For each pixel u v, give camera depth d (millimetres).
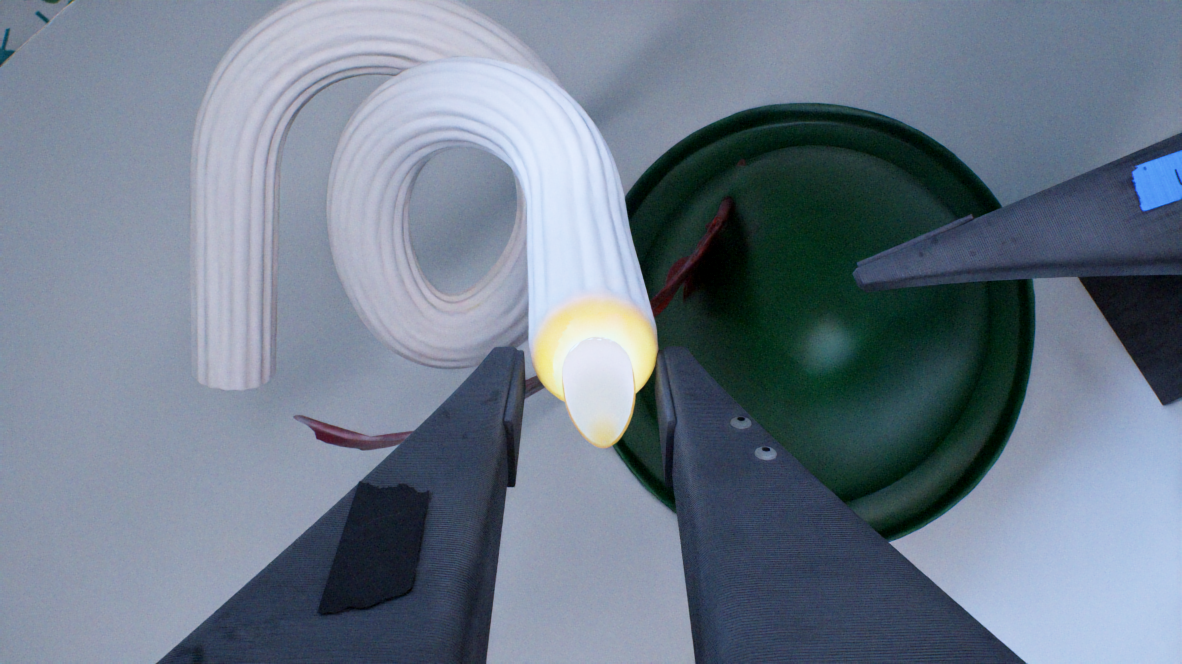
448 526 101
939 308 386
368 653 82
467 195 529
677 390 133
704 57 544
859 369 359
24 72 573
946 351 393
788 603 89
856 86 533
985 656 82
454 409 127
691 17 552
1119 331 480
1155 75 525
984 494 467
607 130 535
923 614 88
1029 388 480
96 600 478
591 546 472
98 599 478
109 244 535
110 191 545
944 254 179
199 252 235
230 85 219
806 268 368
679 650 456
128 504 492
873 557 96
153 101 560
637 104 538
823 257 370
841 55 539
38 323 524
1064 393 478
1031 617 449
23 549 488
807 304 360
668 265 440
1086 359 483
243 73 218
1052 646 445
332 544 98
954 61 534
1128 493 462
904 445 419
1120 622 446
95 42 575
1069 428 473
